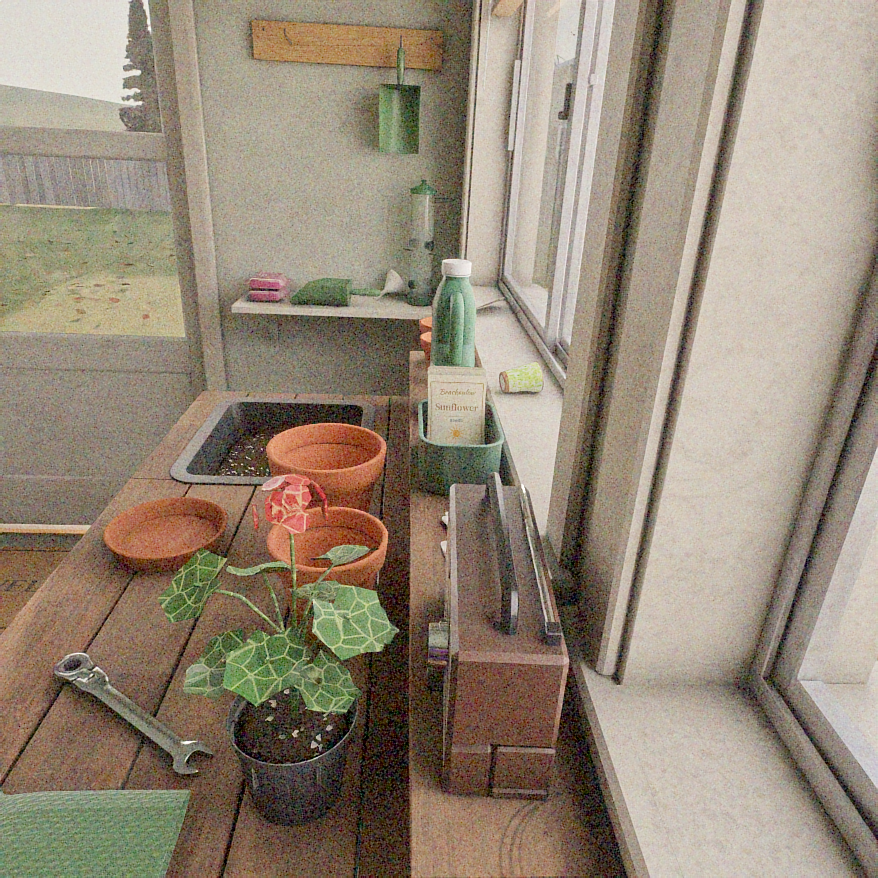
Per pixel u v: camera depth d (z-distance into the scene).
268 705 0.527
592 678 0.486
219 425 1.242
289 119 1.843
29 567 2.203
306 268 2.009
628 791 0.401
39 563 2.225
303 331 2.088
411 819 0.423
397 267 2.019
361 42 1.757
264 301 1.895
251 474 1.231
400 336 2.107
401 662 0.689
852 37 0.318
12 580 2.136
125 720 0.600
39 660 0.669
